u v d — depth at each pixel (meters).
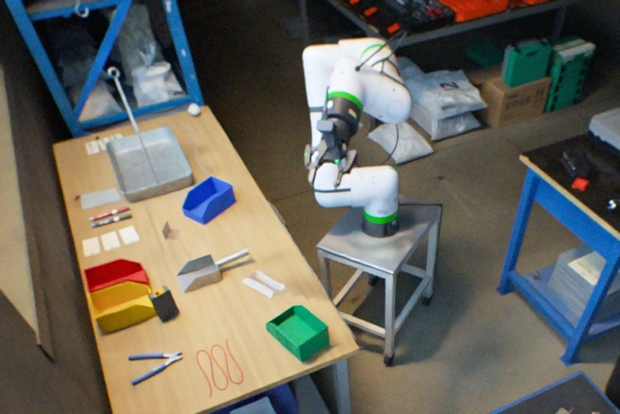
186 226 1.859
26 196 1.471
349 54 1.682
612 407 2.022
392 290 2.002
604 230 1.863
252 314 1.590
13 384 0.884
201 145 2.184
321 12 4.948
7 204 1.384
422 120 3.539
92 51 2.792
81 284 1.765
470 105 3.337
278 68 4.259
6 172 1.477
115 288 1.583
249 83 4.115
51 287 1.372
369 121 3.550
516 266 2.759
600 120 2.064
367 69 1.354
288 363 1.472
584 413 2.009
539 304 2.382
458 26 2.902
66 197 1.988
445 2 2.953
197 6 5.138
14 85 2.018
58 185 2.094
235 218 1.878
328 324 1.556
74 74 2.701
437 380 2.329
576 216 2.022
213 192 1.957
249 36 4.663
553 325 2.345
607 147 2.052
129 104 2.647
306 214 3.082
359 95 1.340
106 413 1.411
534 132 3.552
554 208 2.119
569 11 4.783
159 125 2.294
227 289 1.659
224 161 2.105
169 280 1.692
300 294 1.636
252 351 1.502
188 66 2.336
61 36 2.951
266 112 3.829
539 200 2.184
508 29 4.584
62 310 1.388
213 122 2.296
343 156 1.343
